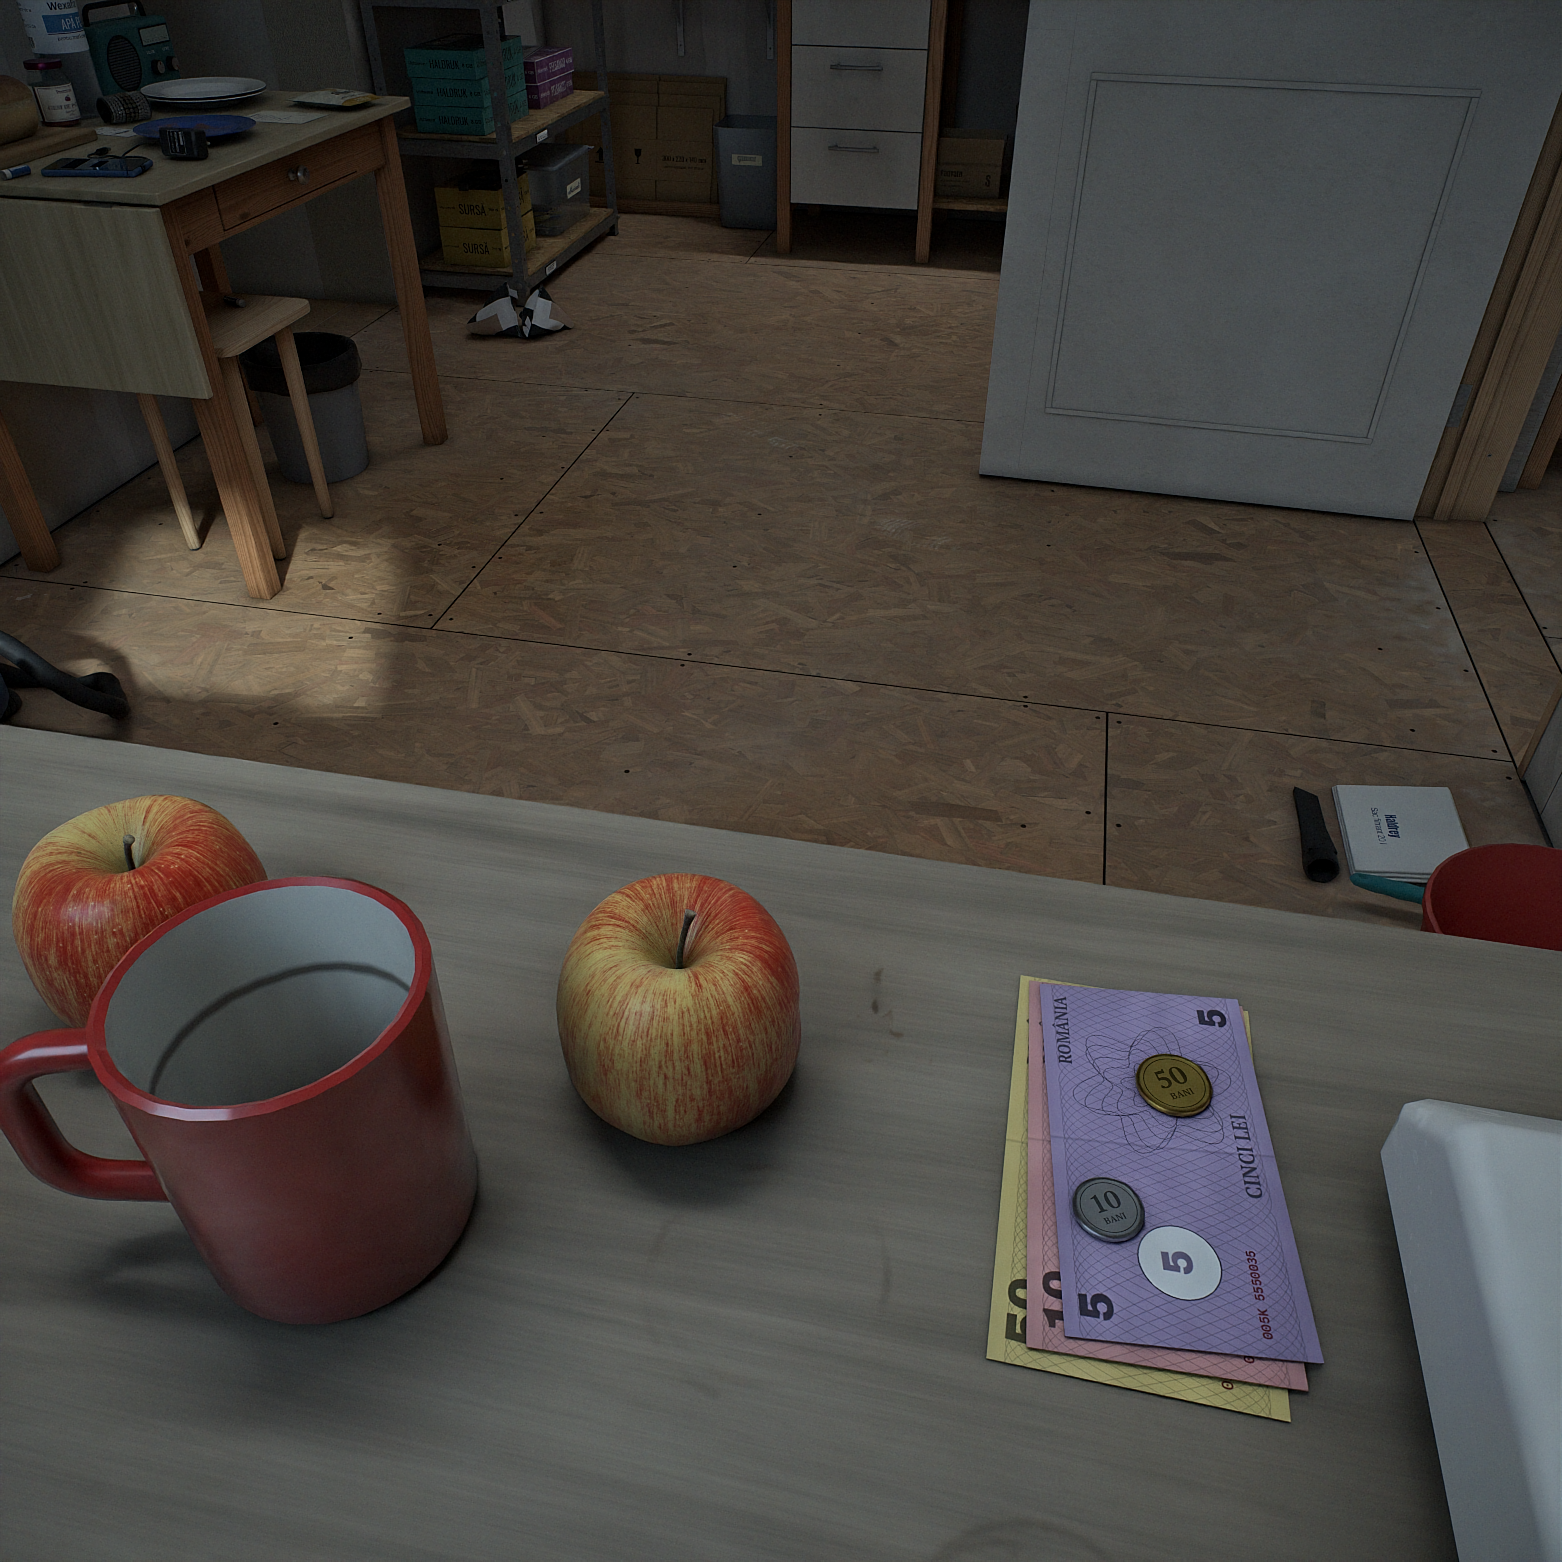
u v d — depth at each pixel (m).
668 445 2.997
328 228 3.752
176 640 2.275
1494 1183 0.290
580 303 3.875
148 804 0.400
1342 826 1.857
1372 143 2.278
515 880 0.471
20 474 2.375
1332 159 2.309
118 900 0.367
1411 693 2.157
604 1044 0.340
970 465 2.913
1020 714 2.100
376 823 0.497
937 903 0.462
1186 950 0.443
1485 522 2.689
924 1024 0.415
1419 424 2.550
